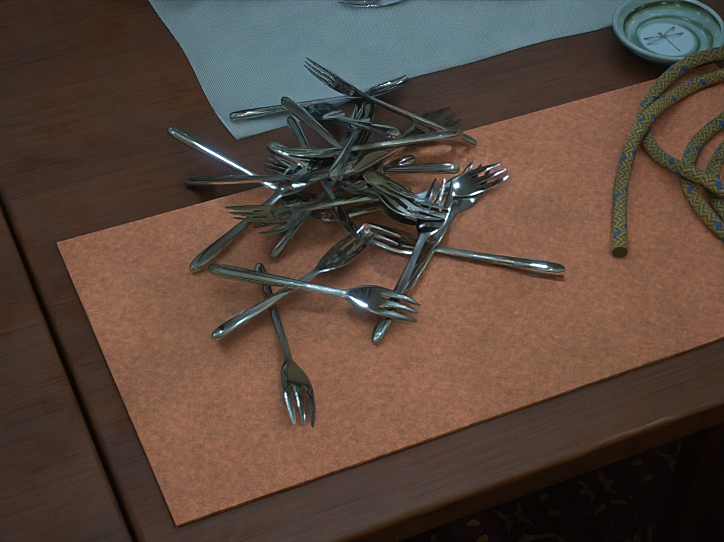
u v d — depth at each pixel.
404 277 0.996
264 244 1.034
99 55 1.191
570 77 1.189
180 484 0.883
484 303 1.000
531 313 0.994
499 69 1.194
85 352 0.961
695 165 1.110
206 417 0.921
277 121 1.136
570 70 1.196
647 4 1.237
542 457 0.910
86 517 0.868
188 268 1.015
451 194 1.035
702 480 1.577
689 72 1.194
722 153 1.105
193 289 1.001
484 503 0.904
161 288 1.000
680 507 1.610
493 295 1.005
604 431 0.926
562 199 1.078
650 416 0.936
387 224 1.053
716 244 1.049
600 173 1.100
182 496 0.877
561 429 0.927
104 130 1.123
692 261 1.035
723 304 1.006
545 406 0.940
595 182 1.093
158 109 1.143
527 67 1.197
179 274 1.011
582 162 1.109
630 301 1.005
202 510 0.870
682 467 1.580
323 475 0.893
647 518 1.784
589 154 1.116
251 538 0.861
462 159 1.107
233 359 0.956
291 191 1.062
